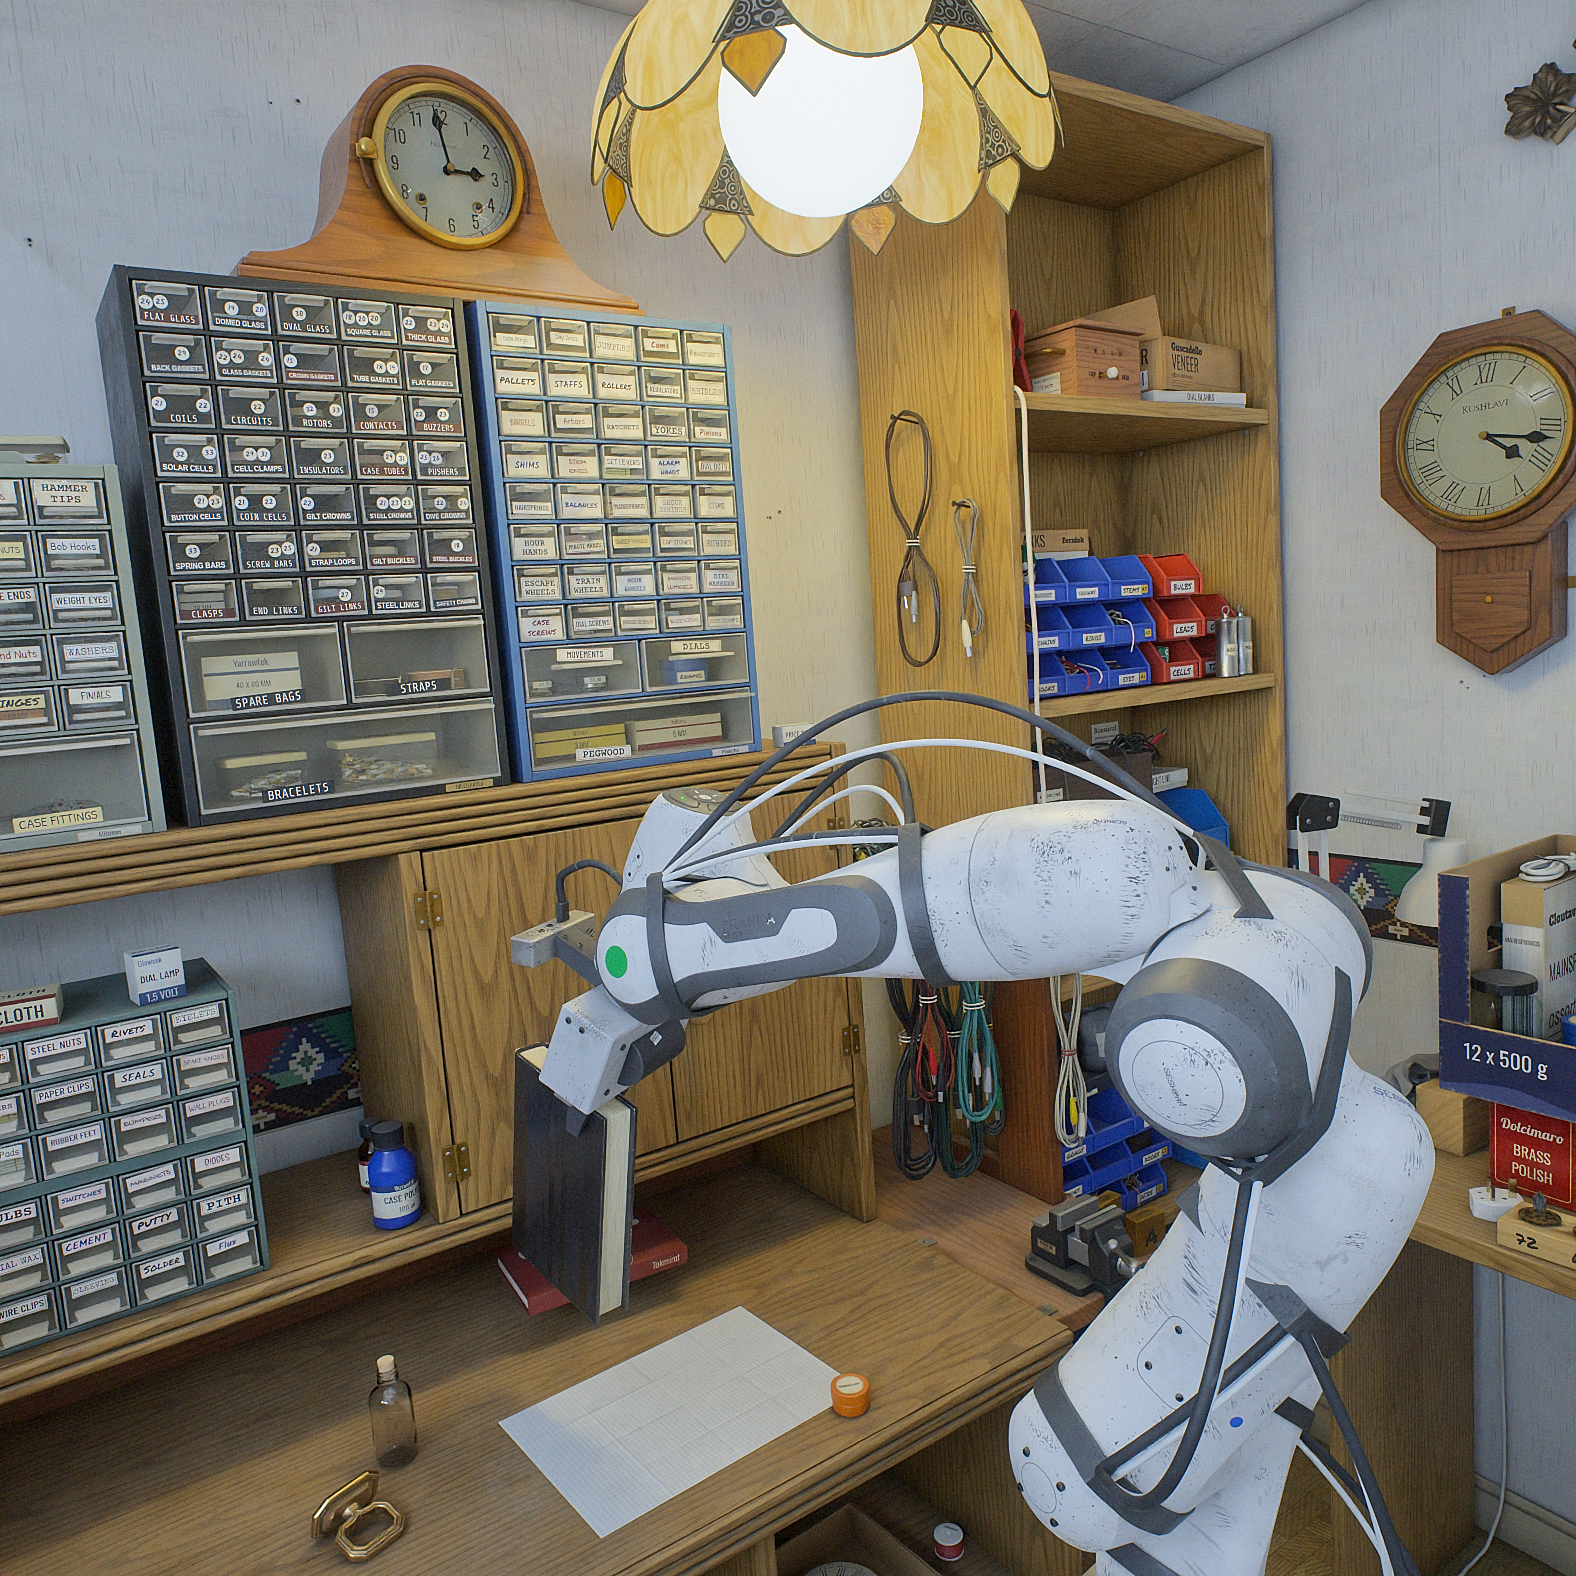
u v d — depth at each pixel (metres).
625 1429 1.170
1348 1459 1.608
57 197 1.242
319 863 1.139
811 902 0.777
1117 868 0.686
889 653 1.805
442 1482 1.115
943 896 0.750
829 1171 1.596
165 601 1.074
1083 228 2.022
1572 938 1.500
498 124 1.240
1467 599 1.640
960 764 1.706
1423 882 1.645
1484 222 1.613
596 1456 1.134
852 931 0.761
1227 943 0.653
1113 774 0.795
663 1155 1.369
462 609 1.293
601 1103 1.026
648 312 1.625
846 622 1.843
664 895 0.864
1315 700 1.904
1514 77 1.562
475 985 1.233
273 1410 1.243
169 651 1.078
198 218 1.315
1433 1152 0.665
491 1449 1.156
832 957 0.769
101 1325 1.081
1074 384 1.649
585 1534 1.036
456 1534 1.047
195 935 1.356
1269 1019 0.611
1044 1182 1.603
